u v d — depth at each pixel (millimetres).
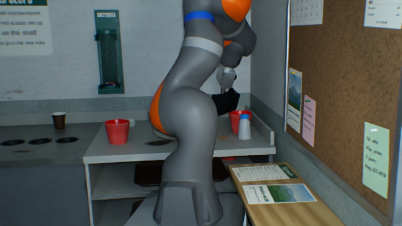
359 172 1001
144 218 1419
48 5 2091
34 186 1689
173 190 1294
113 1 2121
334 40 1113
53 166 1677
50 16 2103
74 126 2156
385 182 885
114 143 1805
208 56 1332
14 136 1983
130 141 1860
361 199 985
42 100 2200
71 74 2184
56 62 2162
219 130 2019
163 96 1331
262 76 1999
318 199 1291
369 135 942
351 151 1038
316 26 1237
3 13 2079
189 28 1361
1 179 1668
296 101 1446
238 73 2273
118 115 2239
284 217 1176
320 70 1218
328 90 1165
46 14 2099
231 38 1625
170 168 1347
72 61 2169
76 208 1729
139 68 2212
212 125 1304
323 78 1198
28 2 2078
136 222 1392
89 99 2223
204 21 1354
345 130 1067
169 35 2188
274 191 1354
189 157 1312
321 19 1195
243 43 1685
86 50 2163
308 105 1327
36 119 2200
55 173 1685
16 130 2096
